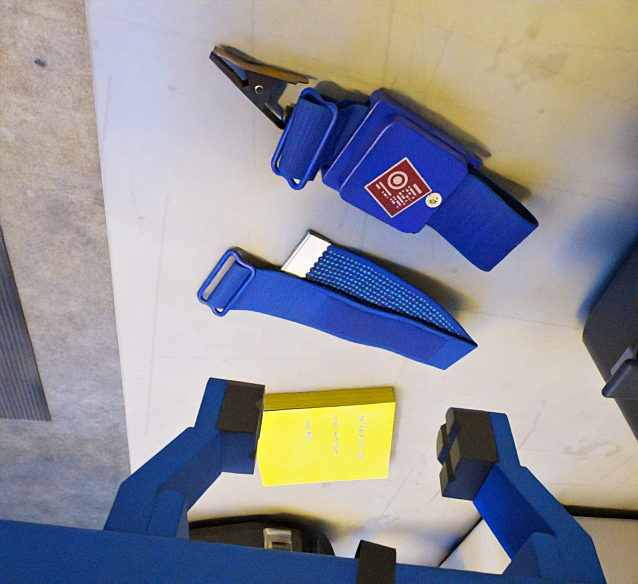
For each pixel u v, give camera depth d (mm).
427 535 417
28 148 982
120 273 224
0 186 1030
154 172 194
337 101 178
